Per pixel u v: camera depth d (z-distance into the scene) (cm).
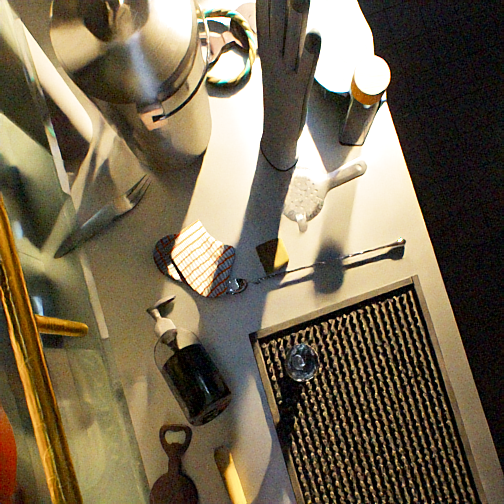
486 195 144.7
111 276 52.0
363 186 52.7
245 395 51.2
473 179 145.0
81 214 52.5
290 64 35.3
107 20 35.0
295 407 50.8
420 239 52.3
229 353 51.5
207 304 51.8
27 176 52.8
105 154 53.0
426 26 148.2
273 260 50.8
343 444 49.9
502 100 146.6
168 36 35.9
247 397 51.2
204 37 53.3
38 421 10.5
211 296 50.2
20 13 54.0
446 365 51.4
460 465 49.9
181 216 52.5
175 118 41.4
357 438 50.0
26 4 54.1
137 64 35.7
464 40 147.9
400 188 52.7
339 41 53.4
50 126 45.7
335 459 50.4
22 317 10.8
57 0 36.6
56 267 52.1
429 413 50.1
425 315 50.8
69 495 10.5
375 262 52.1
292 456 50.5
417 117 146.3
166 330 47.8
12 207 48.7
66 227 52.4
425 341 50.7
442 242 143.7
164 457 50.7
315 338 51.3
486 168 145.2
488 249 143.5
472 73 147.2
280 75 37.3
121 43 35.0
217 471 50.6
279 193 52.6
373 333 50.7
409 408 50.8
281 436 50.0
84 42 35.5
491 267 143.2
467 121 146.2
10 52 36.9
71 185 52.7
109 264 52.1
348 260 52.2
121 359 51.4
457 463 50.4
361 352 51.2
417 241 52.3
